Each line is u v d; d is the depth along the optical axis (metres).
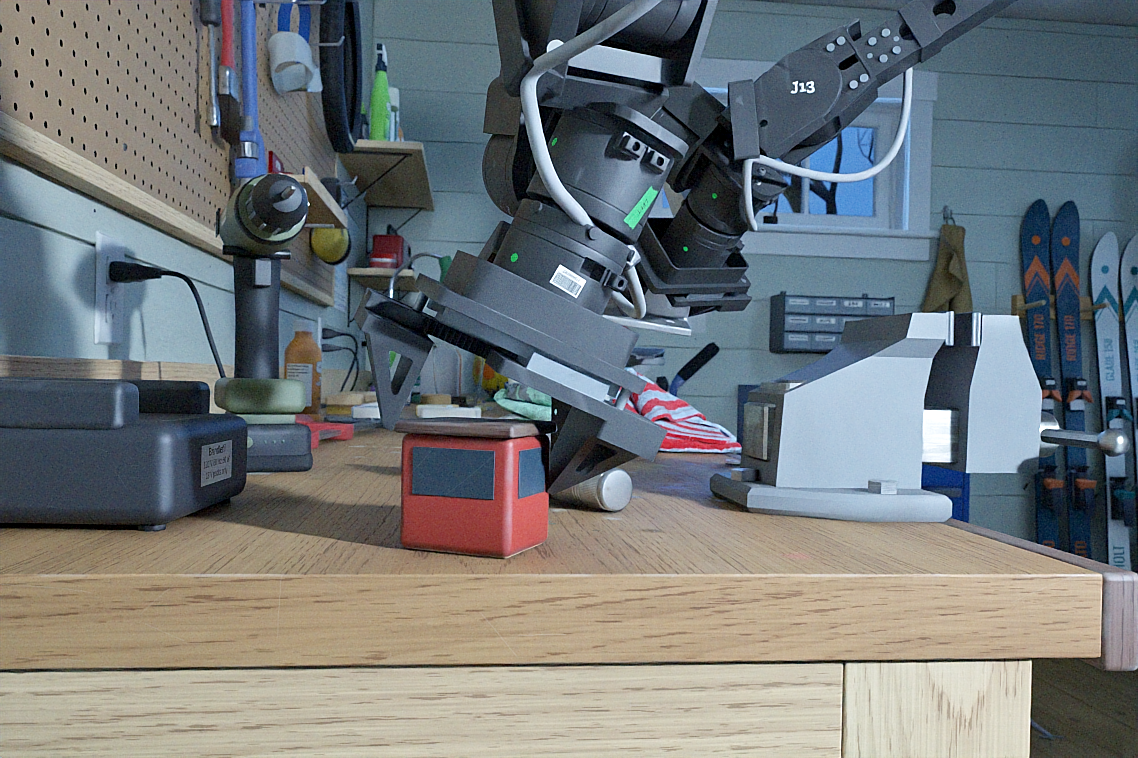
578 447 0.433
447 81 3.391
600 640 0.387
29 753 0.367
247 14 1.328
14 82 0.705
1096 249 3.614
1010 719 0.411
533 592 0.384
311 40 1.976
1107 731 2.639
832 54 0.691
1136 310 3.627
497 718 0.387
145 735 0.372
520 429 0.412
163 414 0.545
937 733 0.407
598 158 0.403
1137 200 3.684
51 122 0.768
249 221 0.725
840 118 0.701
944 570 0.411
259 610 0.372
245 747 0.376
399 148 2.448
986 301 3.618
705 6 0.404
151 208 1.001
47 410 0.452
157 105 1.024
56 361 0.792
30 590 0.363
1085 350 3.663
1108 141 3.670
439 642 0.380
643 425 0.425
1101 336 3.598
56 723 0.368
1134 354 3.603
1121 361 3.680
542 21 0.391
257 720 0.376
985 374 0.594
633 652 0.389
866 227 3.677
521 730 0.388
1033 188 3.637
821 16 3.542
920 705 0.407
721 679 0.397
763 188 0.714
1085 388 3.507
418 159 2.568
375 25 3.362
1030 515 3.641
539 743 0.389
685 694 0.395
